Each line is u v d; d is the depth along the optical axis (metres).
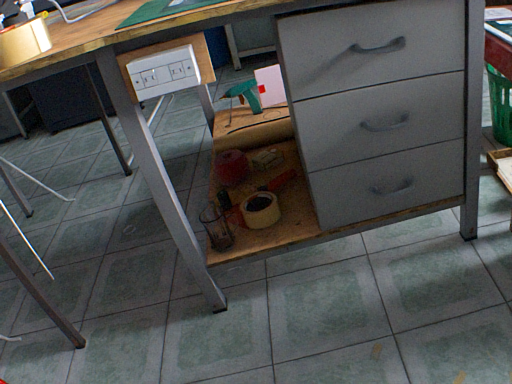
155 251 1.290
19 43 0.547
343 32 0.804
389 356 0.996
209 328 1.056
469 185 1.165
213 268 1.016
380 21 0.818
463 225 1.267
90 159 1.820
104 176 1.682
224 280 1.190
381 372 0.963
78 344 0.971
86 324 1.050
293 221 1.118
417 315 1.089
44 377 0.903
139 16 0.681
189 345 1.012
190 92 2.380
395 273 1.203
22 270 0.794
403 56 0.882
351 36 0.815
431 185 1.120
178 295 1.144
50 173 1.747
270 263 1.242
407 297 1.135
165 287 1.168
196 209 1.459
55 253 1.289
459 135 1.059
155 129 2.013
